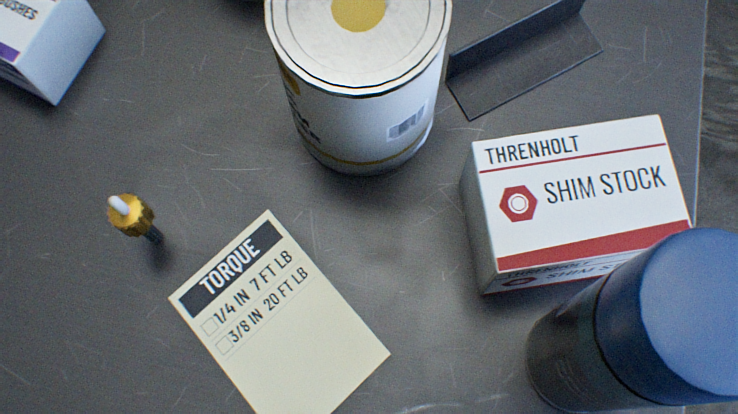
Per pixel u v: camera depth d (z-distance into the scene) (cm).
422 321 44.4
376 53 36.6
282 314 44.6
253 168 47.8
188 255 46.0
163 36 51.2
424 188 47.1
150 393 43.4
